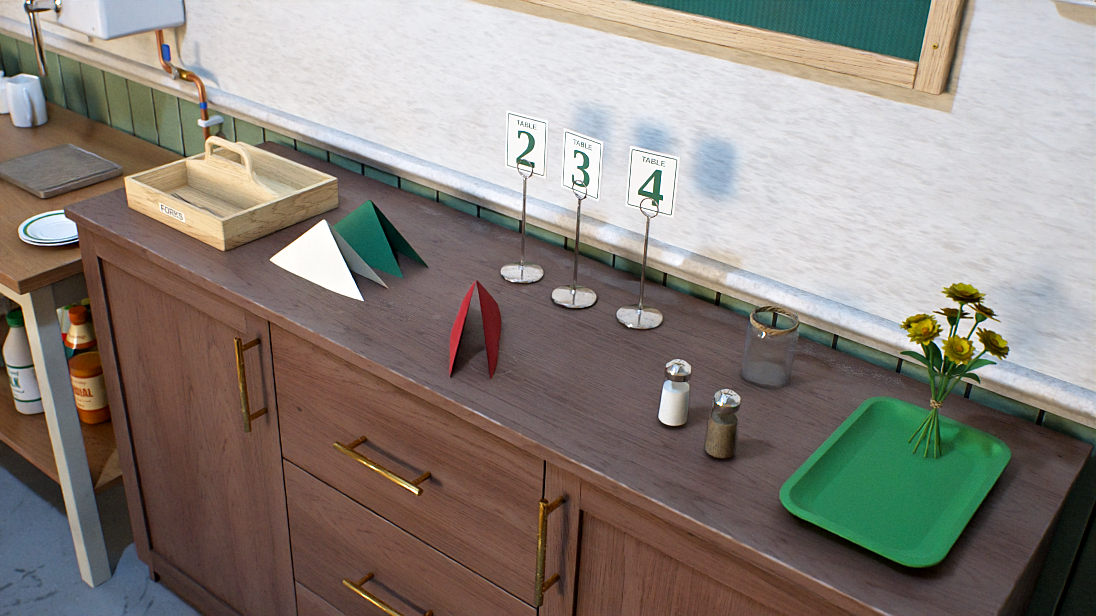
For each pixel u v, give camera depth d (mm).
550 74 1726
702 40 1507
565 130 1553
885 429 1373
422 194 2005
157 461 2060
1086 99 1248
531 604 1474
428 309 1609
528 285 1689
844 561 1158
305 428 1670
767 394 1442
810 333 1593
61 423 2091
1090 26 1218
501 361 1489
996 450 1319
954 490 1268
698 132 1594
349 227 1753
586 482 1316
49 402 2070
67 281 2012
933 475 1292
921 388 1470
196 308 1760
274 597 1962
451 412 1411
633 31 1600
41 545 2400
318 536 1766
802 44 1417
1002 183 1345
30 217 2119
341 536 1721
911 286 1472
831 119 1456
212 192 1925
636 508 1279
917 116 1381
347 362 1536
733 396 1276
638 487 1257
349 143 2051
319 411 1628
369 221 1724
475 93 1840
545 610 1460
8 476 2606
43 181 2236
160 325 1856
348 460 1627
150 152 2446
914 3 1318
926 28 1310
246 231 1771
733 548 1189
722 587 1249
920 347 1466
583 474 1296
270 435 1744
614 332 1571
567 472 1331
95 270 1916
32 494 2552
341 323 1563
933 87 1331
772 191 1553
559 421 1368
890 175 1433
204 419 1880
